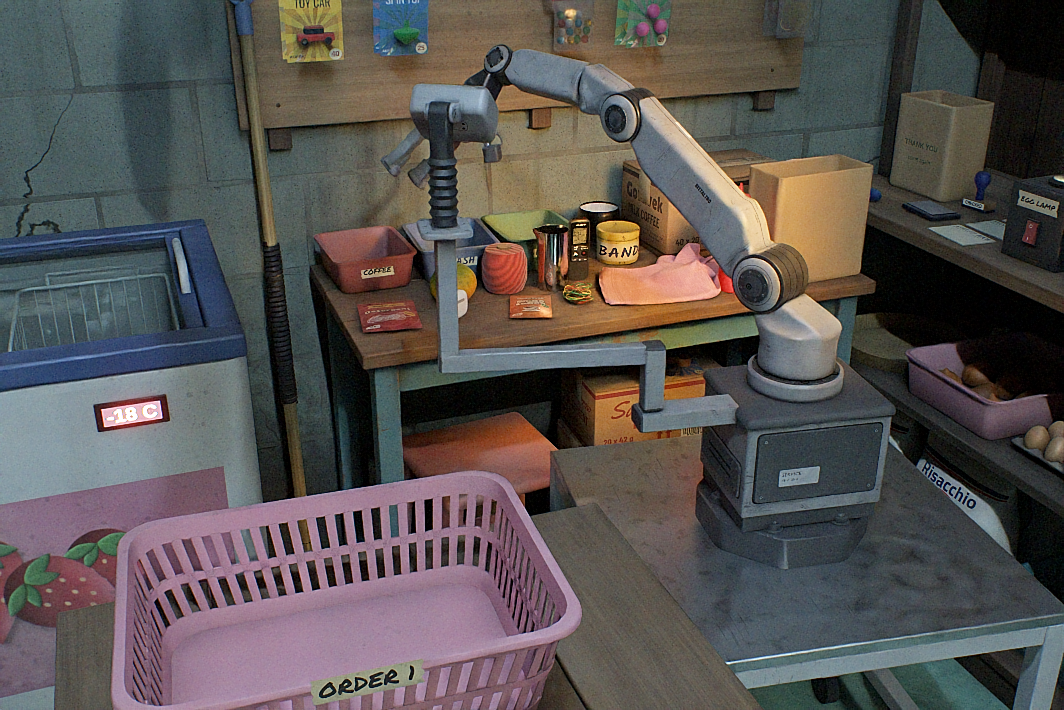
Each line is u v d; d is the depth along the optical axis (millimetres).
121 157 1917
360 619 1034
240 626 1025
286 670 969
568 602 884
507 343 1774
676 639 1014
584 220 1954
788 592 1408
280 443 2232
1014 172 2437
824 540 1447
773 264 1402
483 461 2021
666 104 2248
